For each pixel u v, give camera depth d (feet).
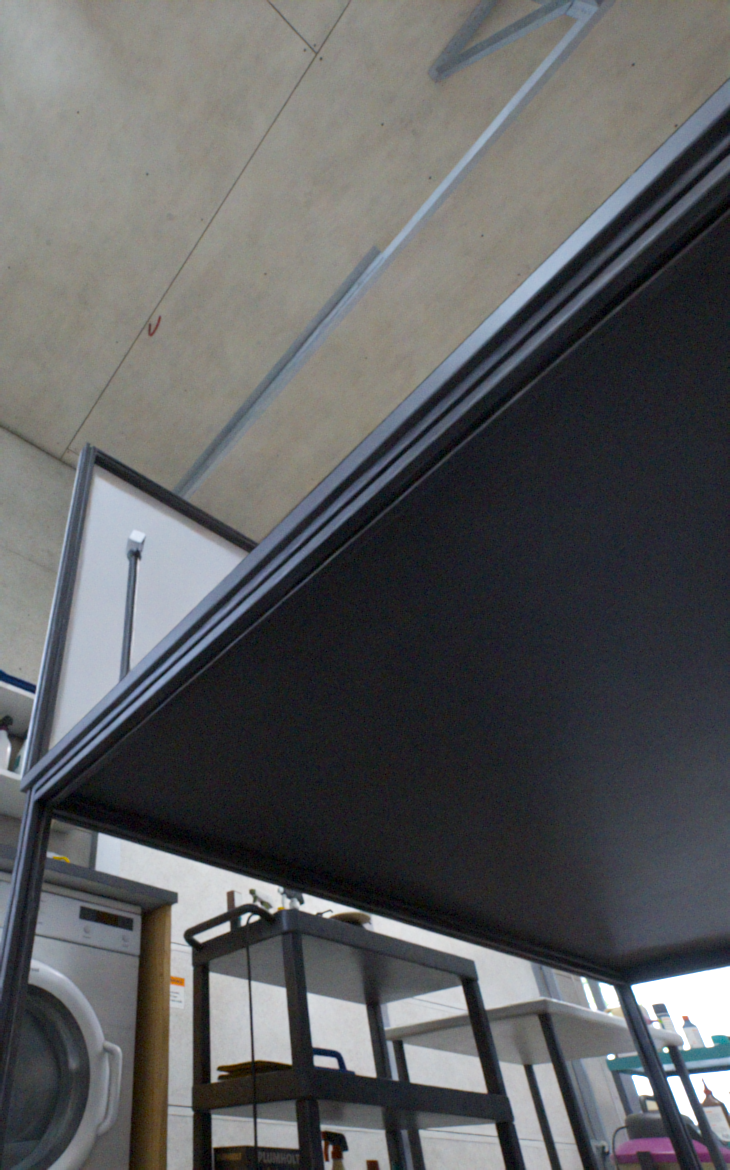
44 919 4.875
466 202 8.347
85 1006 4.578
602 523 2.134
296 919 5.294
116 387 10.356
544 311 1.598
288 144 7.924
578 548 2.217
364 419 10.701
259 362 10.003
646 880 4.466
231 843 4.115
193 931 5.866
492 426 1.745
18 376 10.245
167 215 8.523
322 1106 4.900
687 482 2.007
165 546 5.711
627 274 1.453
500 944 5.266
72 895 5.116
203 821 3.881
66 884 5.105
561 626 2.519
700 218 1.368
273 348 9.834
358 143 7.903
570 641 2.585
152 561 5.484
